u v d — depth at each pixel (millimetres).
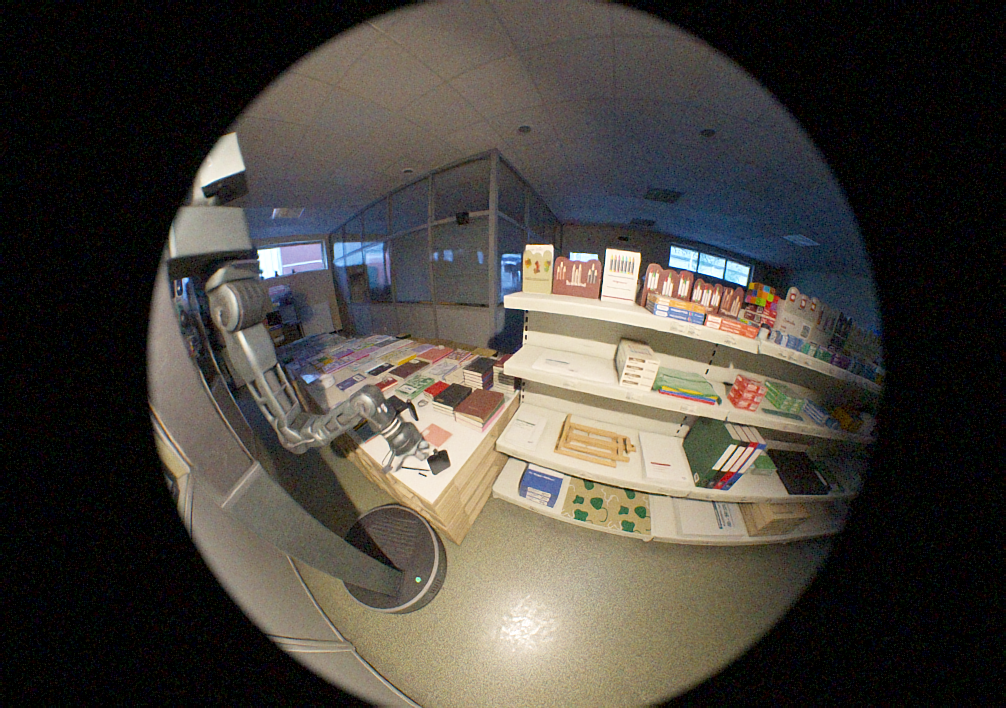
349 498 932
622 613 454
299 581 329
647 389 672
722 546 577
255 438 1039
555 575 688
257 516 122
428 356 1660
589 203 3243
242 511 99
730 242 2862
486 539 874
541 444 944
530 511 1048
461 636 394
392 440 398
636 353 684
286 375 1747
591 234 5072
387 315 3490
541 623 468
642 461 791
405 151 1428
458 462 764
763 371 582
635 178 1909
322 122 564
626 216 3568
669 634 283
